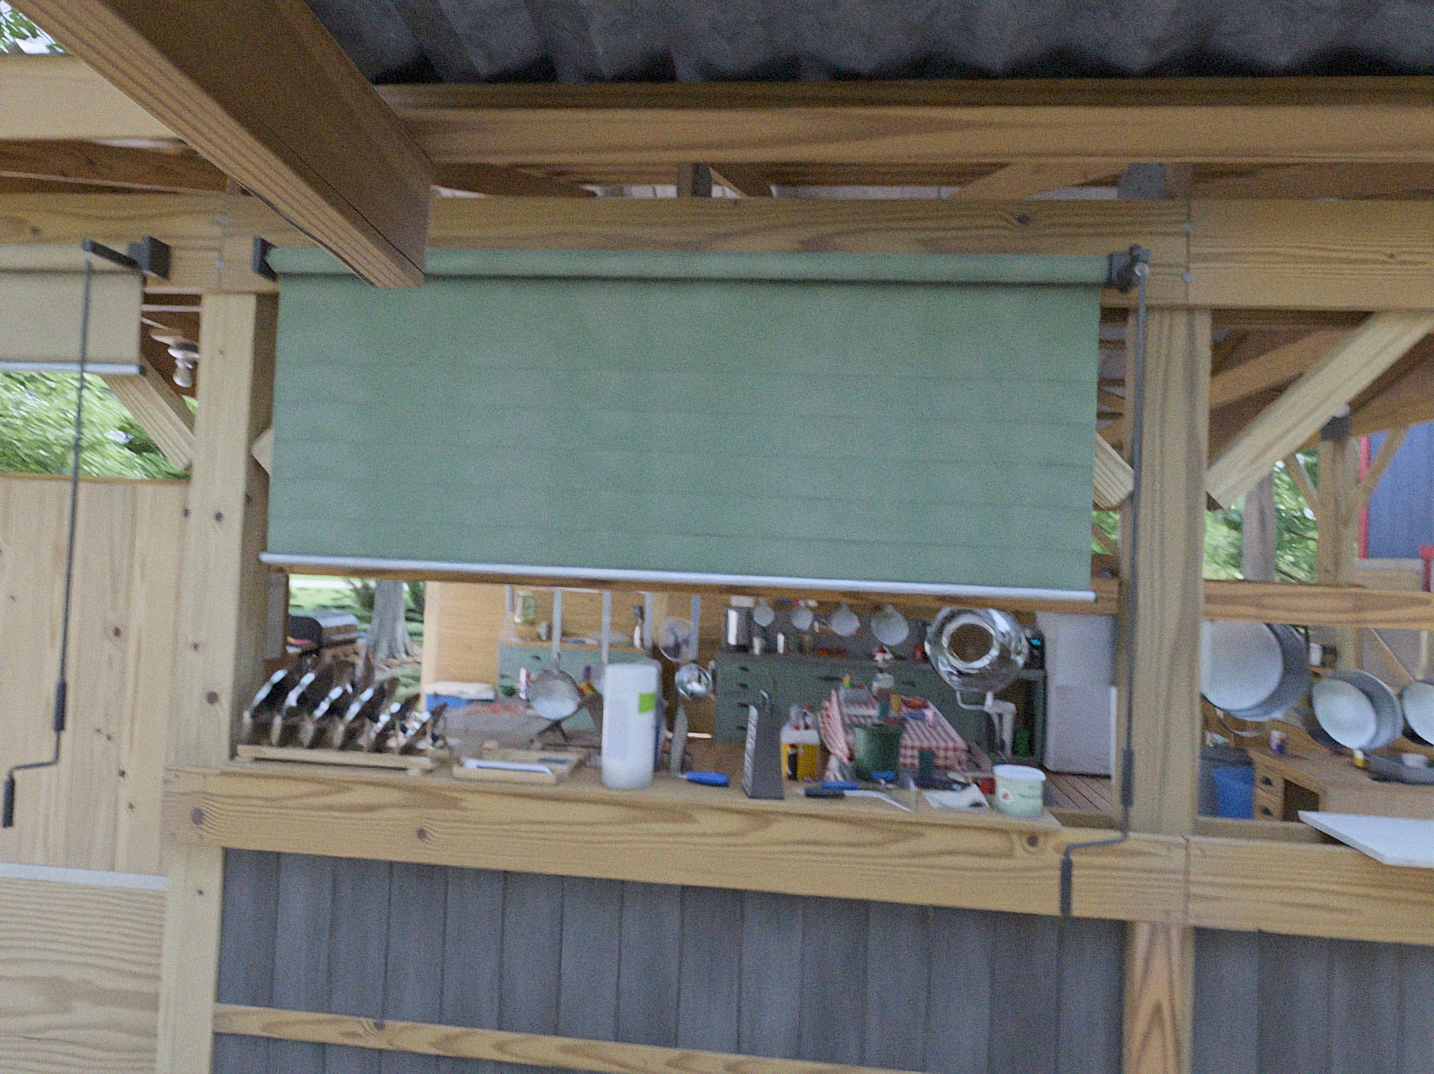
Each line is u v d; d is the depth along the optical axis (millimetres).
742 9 493
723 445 2140
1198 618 2070
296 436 2246
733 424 2139
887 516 2099
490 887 2224
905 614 9225
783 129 566
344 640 8650
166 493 2531
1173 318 2097
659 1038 2171
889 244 2130
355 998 2248
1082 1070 2073
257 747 2278
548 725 5692
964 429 2085
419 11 516
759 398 2133
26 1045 2517
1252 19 492
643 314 2166
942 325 2095
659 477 2154
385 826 2204
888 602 2278
